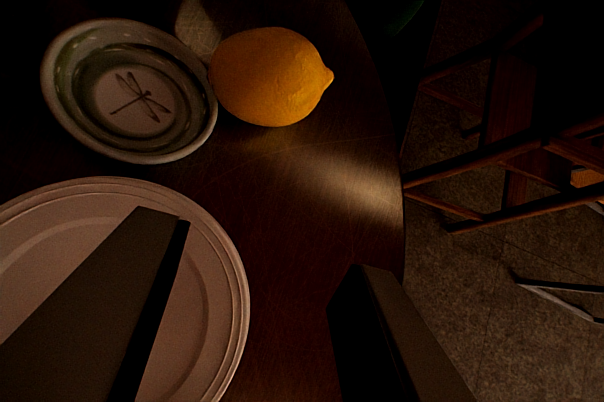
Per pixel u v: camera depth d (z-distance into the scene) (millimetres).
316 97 220
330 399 245
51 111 180
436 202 1216
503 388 1476
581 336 1646
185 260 179
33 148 211
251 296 238
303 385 241
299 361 242
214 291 180
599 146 1494
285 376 238
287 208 254
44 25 222
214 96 231
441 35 1631
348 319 63
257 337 236
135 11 240
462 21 1683
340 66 284
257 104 209
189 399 170
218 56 208
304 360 243
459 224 1417
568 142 724
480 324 1484
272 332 239
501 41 929
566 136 684
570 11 741
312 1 284
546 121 699
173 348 172
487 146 854
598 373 1647
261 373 234
